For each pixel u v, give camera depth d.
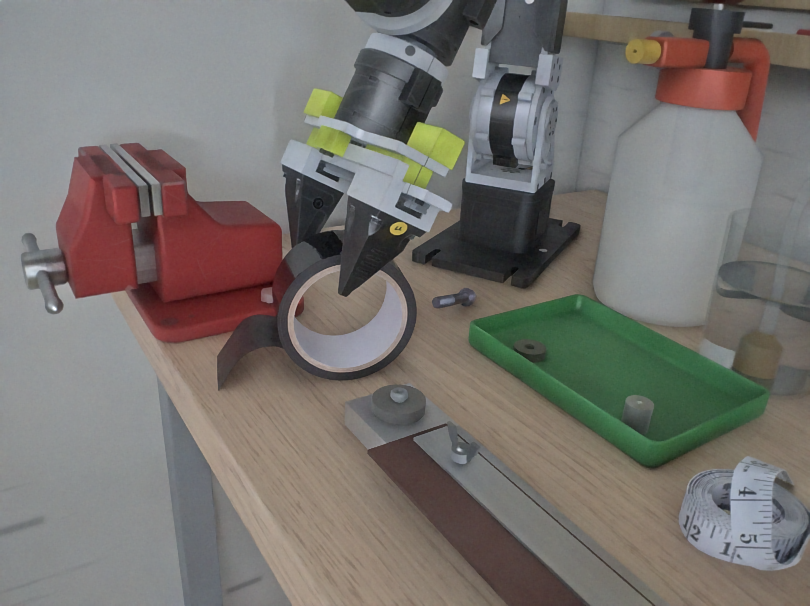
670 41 0.521
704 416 0.475
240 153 0.757
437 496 0.358
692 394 0.502
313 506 0.378
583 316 0.613
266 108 0.753
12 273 0.675
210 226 0.559
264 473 0.400
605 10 0.962
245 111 0.742
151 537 0.888
